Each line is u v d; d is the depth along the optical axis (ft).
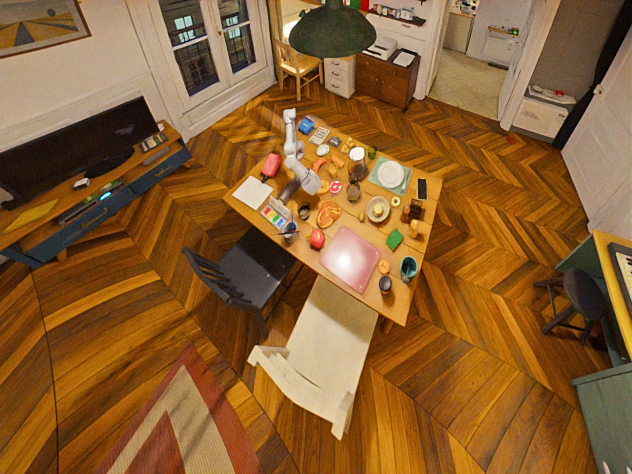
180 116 6.843
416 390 3.237
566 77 8.182
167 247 4.462
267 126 8.371
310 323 3.147
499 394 3.269
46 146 3.713
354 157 4.624
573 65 7.964
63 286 3.675
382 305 3.002
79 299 3.571
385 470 2.704
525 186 7.353
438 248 5.491
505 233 5.943
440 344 3.793
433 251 5.416
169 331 3.404
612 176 5.950
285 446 2.754
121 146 4.863
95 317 3.433
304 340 2.951
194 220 5.118
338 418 1.815
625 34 6.936
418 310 4.280
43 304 3.518
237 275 3.538
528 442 2.960
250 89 9.439
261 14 9.183
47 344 3.243
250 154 7.201
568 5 7.450
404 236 3.968
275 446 2.748
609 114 6.729
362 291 3.125
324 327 3.130
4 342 3.277
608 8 7.025
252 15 8.916
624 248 3.841
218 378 3.093
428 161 7.957
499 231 5.987
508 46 13.957
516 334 3.978
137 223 4.716
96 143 4.403
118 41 5.051
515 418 3.094
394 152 8.146
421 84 10.724
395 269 3.469
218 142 7.362
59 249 3.798
